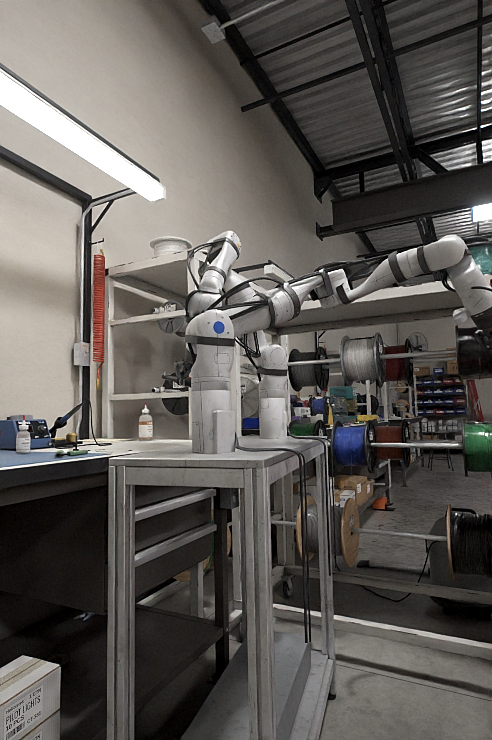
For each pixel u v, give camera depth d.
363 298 1.867
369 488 4.230
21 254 1.915
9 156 1.850
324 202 6.181
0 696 0.981
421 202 5.082
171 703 1.575
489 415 10.407
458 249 1.068
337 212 5.526
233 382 2.118
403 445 1.886
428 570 2.757
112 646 0.906
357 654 1.869
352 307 2.133
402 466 6.073
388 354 1.946
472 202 4.915
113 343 2.247
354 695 1.599
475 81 4.412
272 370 1.559
